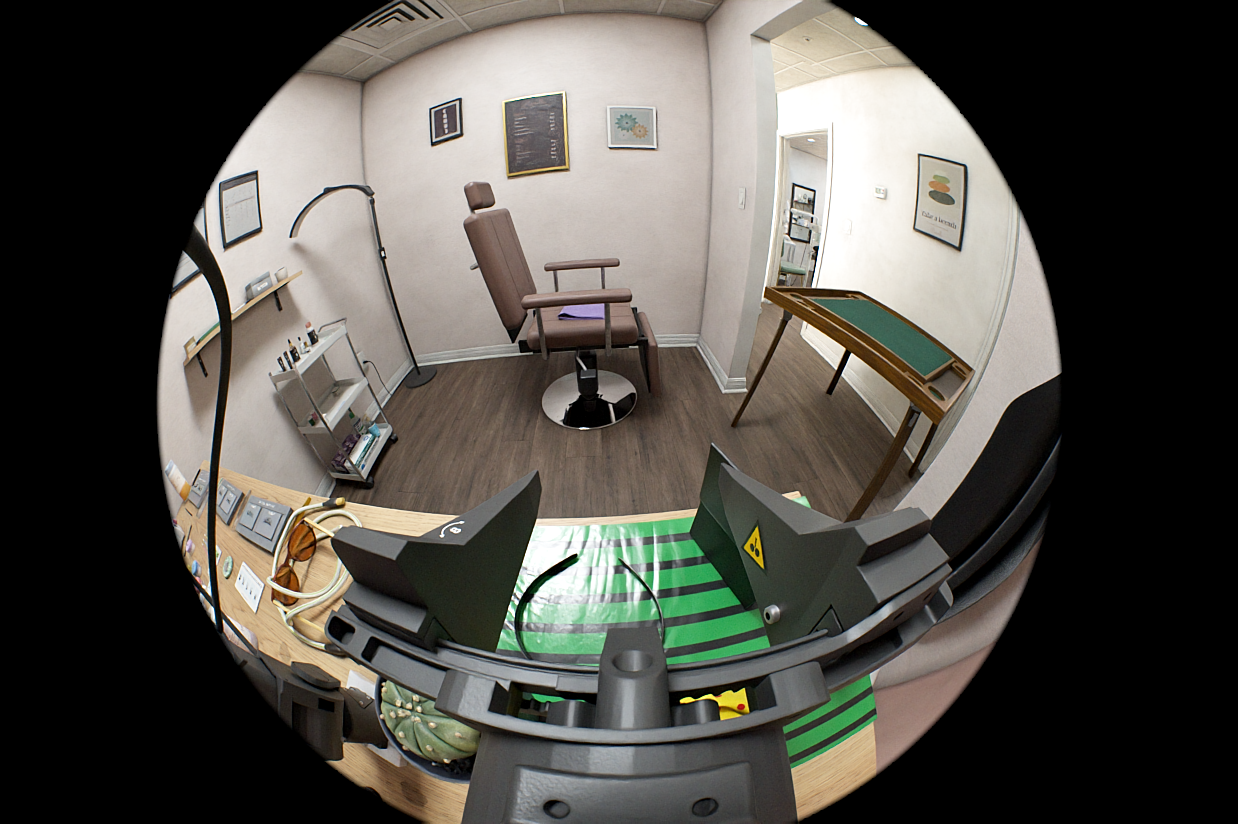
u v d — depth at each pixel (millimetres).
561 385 1891
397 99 915
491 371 2116
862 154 1087
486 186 1077
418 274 1814
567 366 2119
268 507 266
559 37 846
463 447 1520
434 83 922
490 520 83
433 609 52
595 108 1238
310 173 728
